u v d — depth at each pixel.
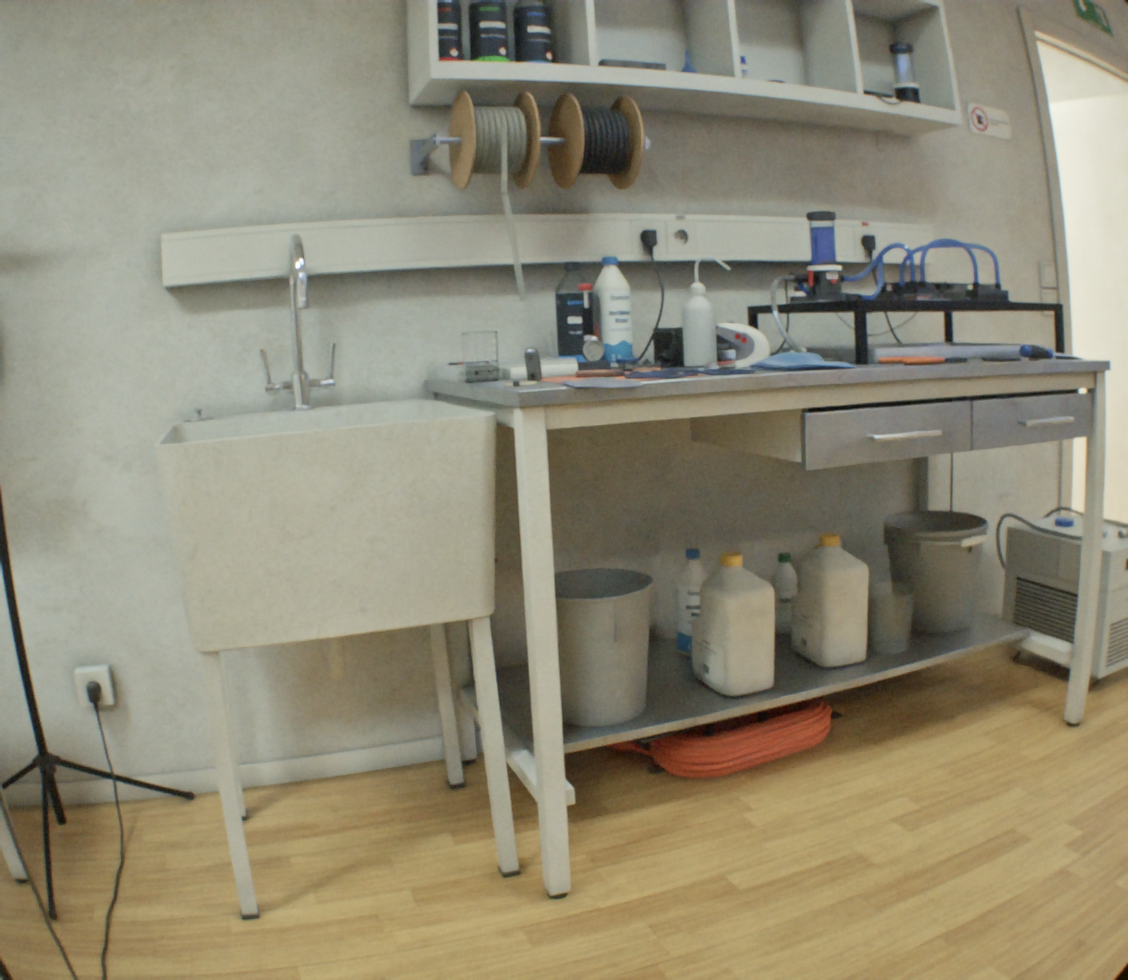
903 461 2.605
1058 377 1.885
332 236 1.962
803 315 2.435
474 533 1.578
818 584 2.077
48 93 1.750
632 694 1.876
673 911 1.554
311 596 1.505
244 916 1.542
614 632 1.826
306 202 1.991
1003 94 2.606
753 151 2.330
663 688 2.050
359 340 2.070
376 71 1.999
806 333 2.444
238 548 1.451
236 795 1.518
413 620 1.570
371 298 2.067
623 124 1.951
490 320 2.163
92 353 1.877
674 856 1.744
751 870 1.665
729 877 1.649
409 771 2.188
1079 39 2.720
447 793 2.068
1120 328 3.553
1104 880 1.370
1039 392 2.060
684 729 2.131
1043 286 2.729
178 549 1.427
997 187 2.626
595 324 2.149
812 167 2.394
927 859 1.611
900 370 1.703
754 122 2.322
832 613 2.062
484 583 1.601
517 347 2.192
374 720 2.188
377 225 1.990
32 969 1.251
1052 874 1.453
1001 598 2.818
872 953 1.349
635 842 1.810
